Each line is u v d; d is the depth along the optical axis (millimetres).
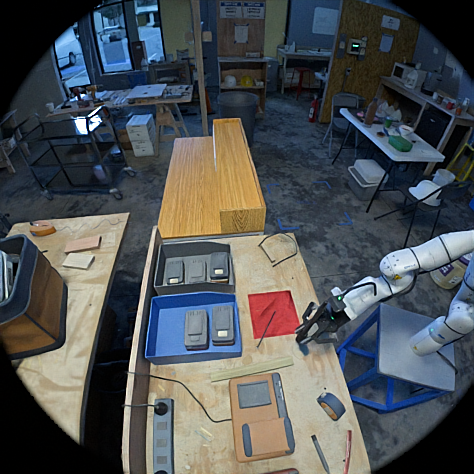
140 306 754
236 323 863
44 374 570
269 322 863
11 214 2409
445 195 1721
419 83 3387
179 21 4940
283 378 739
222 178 1393
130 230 2278
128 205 2539
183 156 1812
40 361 594
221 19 3399
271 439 528
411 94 3164
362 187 2611
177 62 5179
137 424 568
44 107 3888
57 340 609
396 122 2504
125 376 1314
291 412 669
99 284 792
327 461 571
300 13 4973
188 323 789
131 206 2528
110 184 2448
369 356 1392
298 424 646
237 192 1301
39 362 591
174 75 5670
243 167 1484
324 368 761
